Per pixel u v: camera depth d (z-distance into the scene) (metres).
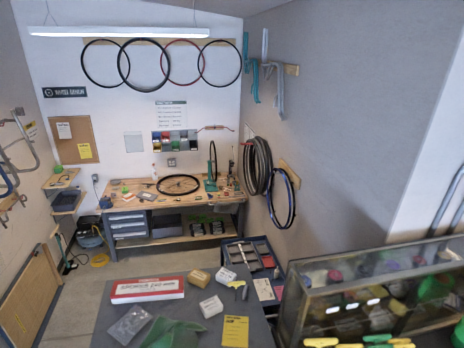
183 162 3.712
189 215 3.959
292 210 2.062
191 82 3.197
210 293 1.264
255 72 2.519
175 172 3.758
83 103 3.103
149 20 2.850
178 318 1.140
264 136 2.605
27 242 2.595
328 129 1.486
